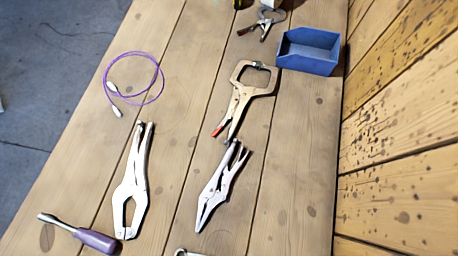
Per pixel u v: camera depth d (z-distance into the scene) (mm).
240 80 662
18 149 1494
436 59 318
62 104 1609
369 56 533
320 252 498
